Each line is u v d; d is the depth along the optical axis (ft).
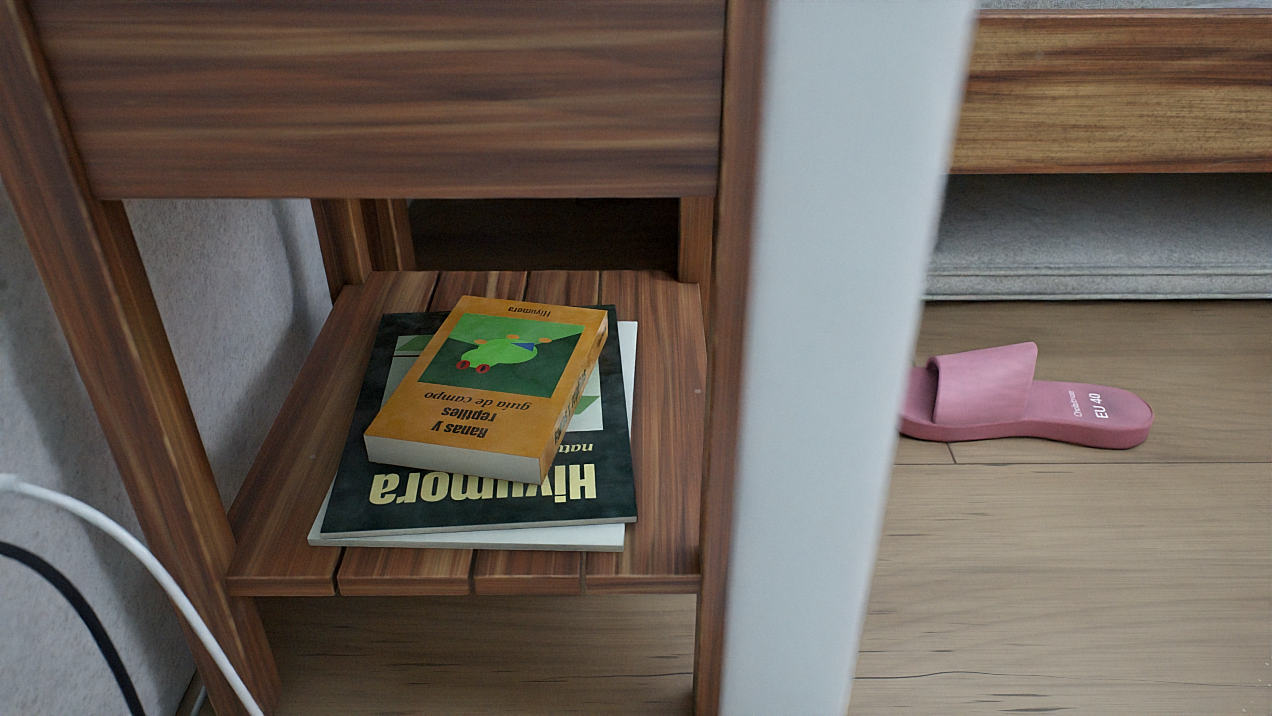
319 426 2.444
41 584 1.788
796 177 0.546
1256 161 3.231
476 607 2.574
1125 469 3.035
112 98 1.444
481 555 2.066
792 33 0.511
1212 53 3.029
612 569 2.030
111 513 2.027
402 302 2.960
